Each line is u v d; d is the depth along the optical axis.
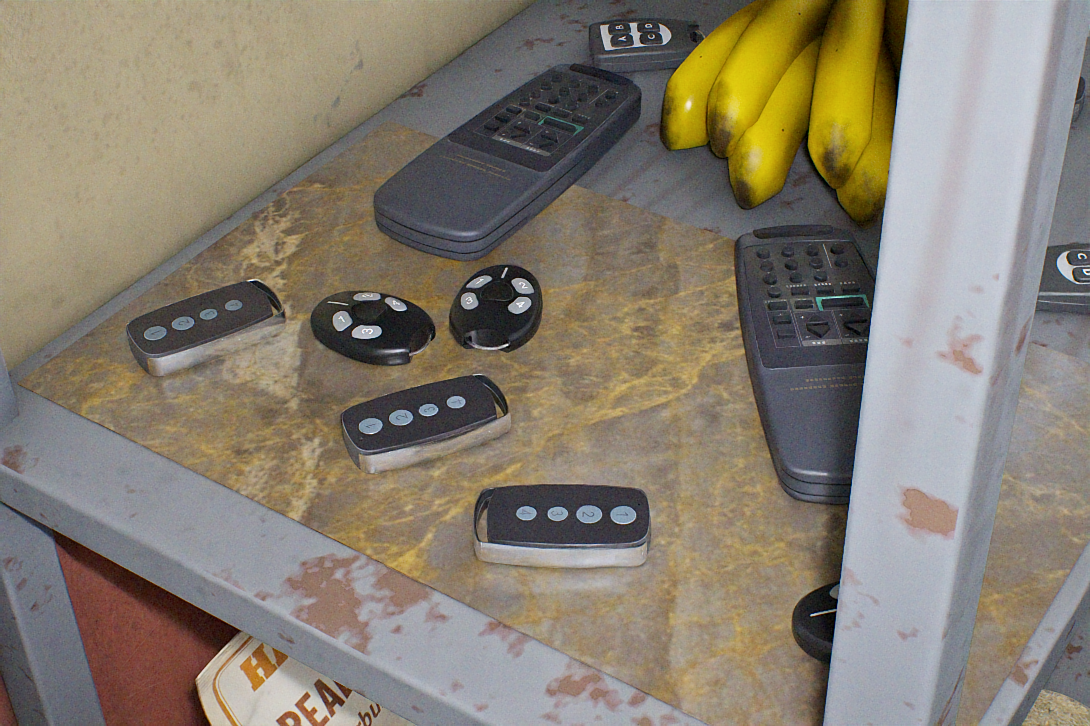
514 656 0.615
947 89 0.352
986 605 0.627
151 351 0.735
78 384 0.738
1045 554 0.647
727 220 0.826
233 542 0.663
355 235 0.821
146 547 0.665
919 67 0.353
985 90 0.347
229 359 0.749
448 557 0.652
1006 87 0.344
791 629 0.620
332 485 0.685
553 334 0.758
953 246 0.372
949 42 0.346
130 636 0.902
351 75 0.898
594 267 0.797
